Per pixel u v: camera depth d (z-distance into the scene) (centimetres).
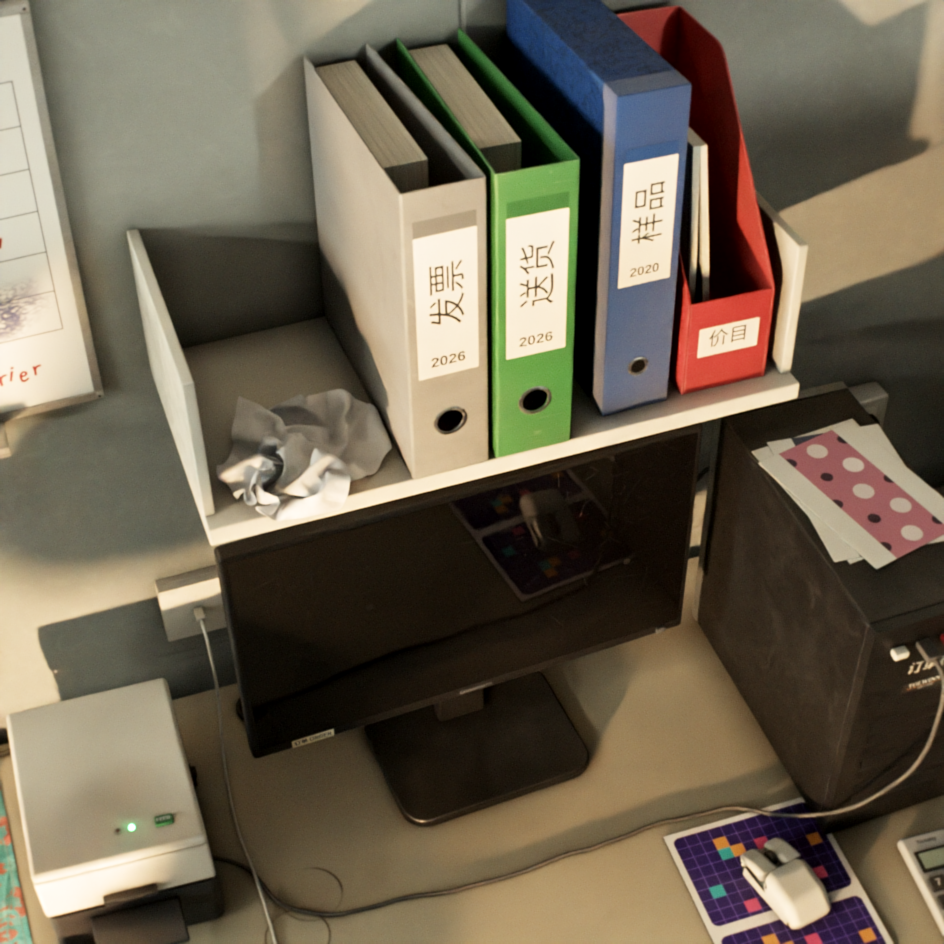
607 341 150.4
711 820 182.1
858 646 159.9
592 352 154.7
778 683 182.6
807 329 197.9
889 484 172.0
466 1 151.7
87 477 172.9
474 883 175.5
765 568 179.0
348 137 140.1
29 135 143.0
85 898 162.0
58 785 166.5
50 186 147.3
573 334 145.4
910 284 199.4
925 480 227.0
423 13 150.9
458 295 137.8
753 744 190.5
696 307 152.1
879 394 206.3
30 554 176.9
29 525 174.2
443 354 141.5
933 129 183.6
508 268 137.9
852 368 205.7
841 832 180.2
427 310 137.6
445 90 145.2
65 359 160.5
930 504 169.5
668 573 183.2
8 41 136.3
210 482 150.1
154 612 189.6
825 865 176.4
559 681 198.8
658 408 157.6
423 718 192.8
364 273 147.5
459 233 133.6
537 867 177.2
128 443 171.9
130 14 140.2
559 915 172.7
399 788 184.7
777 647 180.6
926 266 198.3
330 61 150.8
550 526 170.1
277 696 170.5
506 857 178.7
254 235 160.6
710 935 169.9
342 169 145.3
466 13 152.5
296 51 148.8
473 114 141.6
